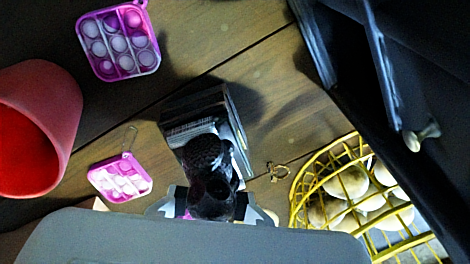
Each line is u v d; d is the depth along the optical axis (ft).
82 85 0.879
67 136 0.699
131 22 0.742
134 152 1.065
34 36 0.767
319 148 1.139
